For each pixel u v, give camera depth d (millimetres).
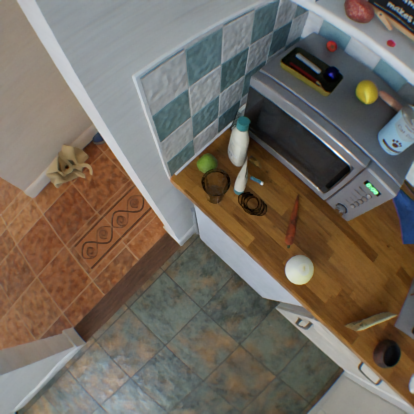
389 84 580
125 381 1386
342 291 669
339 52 592
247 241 710
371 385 974
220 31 419
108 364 1414
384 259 690
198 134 692
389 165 496
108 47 287
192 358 1434
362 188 554
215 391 1376
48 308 1502
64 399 1331
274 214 731
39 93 1191
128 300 1528
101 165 1774
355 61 585
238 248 909
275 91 546
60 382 1364
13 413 1227
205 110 620
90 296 1531
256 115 674
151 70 376
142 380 1391
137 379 1392
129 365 1416
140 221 1663
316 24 609
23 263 1581
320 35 632
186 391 1375
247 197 744
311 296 668
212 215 730
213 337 1470
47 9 184
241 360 1429
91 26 242
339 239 709
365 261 690
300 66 567
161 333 1476
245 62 579
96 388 1366
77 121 1594
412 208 715
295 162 704
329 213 731
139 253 1608
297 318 1080
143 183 665
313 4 417
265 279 968
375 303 655
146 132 511
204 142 765
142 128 490
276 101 565
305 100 539
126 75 352
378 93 543
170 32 346
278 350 1441
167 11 306
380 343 594
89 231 1645
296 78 557
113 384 1378
